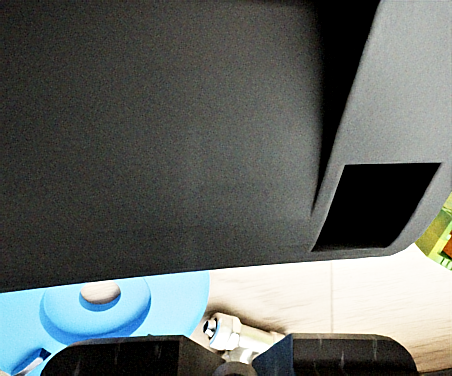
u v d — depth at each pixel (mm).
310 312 237
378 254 60
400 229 54
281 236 50
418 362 264
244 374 90
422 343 260
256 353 223
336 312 240
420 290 247
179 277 200
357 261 232
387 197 57
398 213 54
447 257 159
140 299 207
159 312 204
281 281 226
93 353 109
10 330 192
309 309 236
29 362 195
